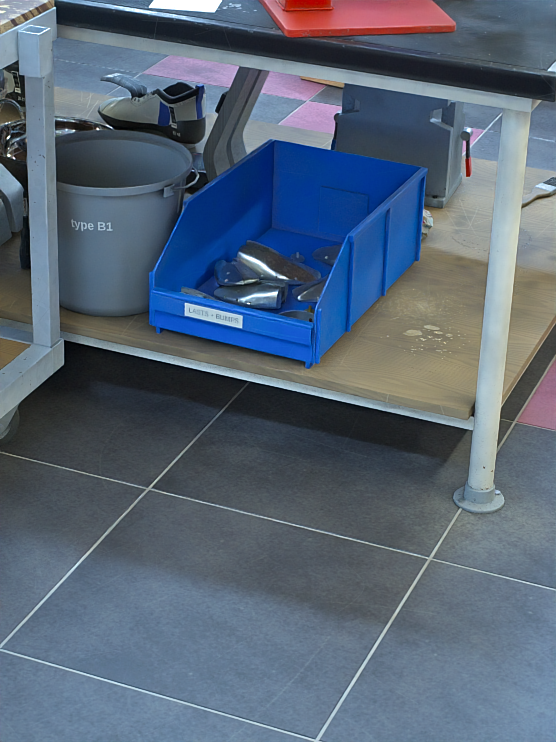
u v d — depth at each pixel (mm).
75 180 3325
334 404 3333
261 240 3504
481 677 2608
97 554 2862
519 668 2630
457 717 2524
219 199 3302
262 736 2473
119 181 3349
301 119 4727
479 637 2696
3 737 2454
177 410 3293
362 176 3433
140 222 3126
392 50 2680
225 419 3269
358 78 2770
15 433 3198
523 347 3162
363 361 3094
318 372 3052
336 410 3313
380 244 3239
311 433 3233
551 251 3545
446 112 3673
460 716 2526
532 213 3718
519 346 3165
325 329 3068
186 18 2793
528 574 2851
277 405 3323
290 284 3326
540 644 2685
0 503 2988
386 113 3688
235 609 2740
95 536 2908
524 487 3089
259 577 2819
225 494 3037
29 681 2565
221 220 3331
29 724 2480
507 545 2924
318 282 3274
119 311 3210
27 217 3347
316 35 2726
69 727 2477
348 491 3059
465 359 3113
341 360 3095
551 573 2855
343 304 3125
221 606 2746
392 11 2820
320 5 2811
